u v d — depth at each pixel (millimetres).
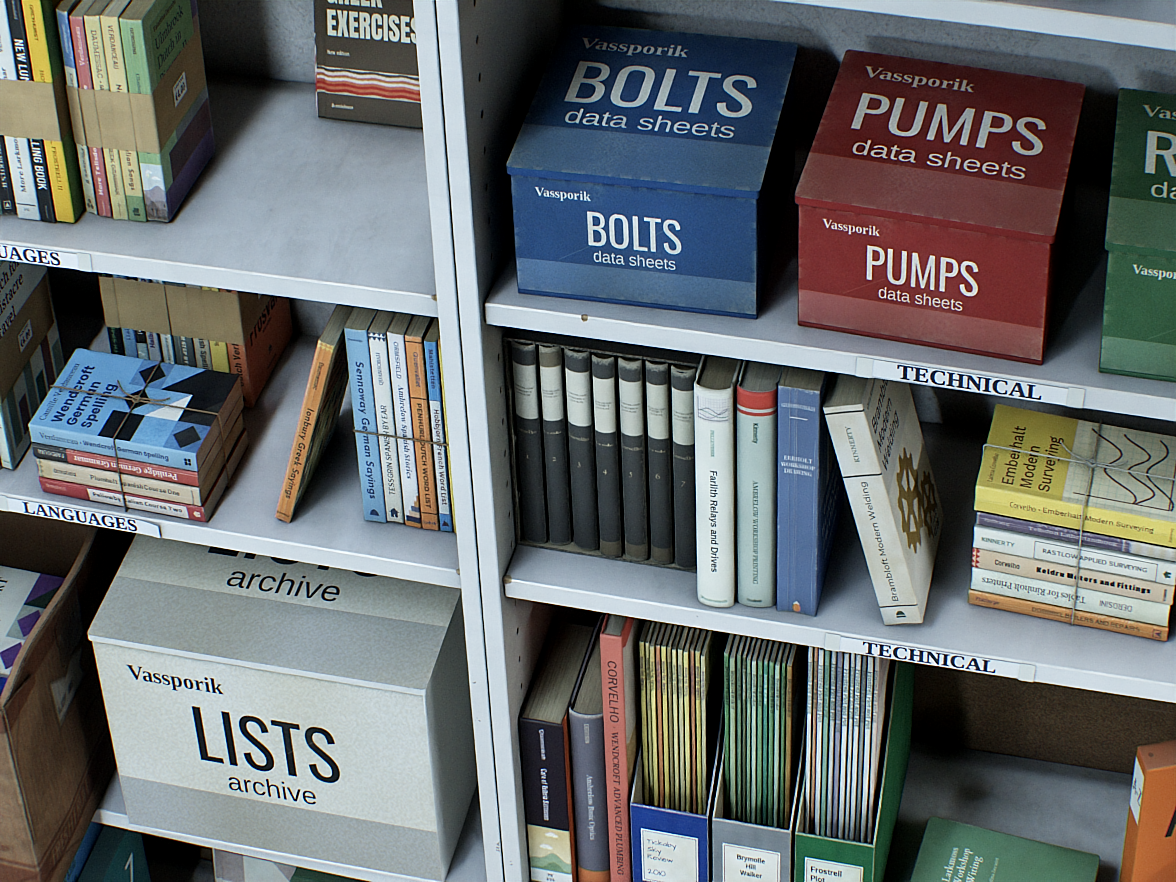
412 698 2203
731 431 1962
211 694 2267
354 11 2112
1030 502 1970
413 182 2082
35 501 2210
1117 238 1782
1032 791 2377
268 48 2208
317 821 2325
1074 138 1884
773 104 1937
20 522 2612
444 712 2276
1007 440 2020
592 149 1901
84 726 2375
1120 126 1894
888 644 2021
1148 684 1969
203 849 2837
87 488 2189
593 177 1876
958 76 1957
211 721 2287
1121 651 1994
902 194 1836
